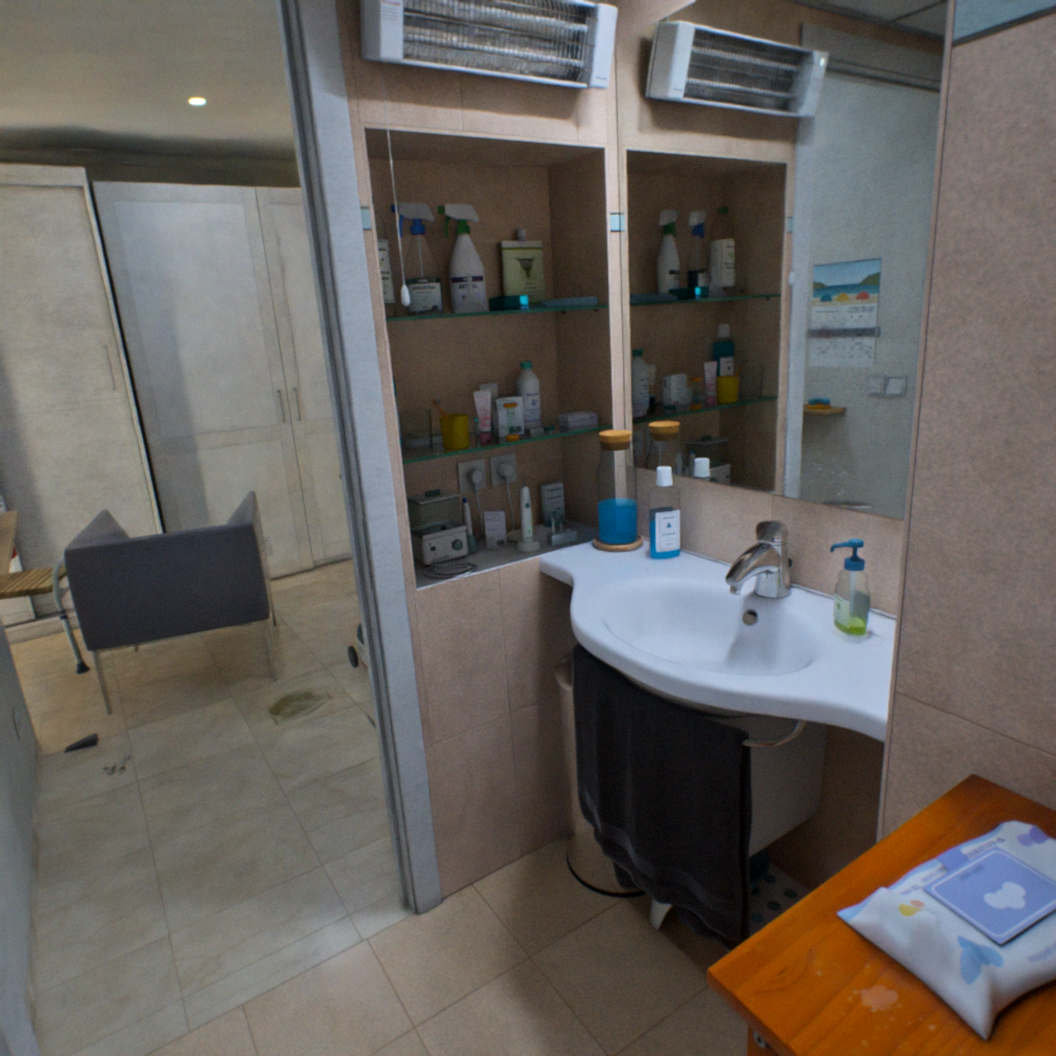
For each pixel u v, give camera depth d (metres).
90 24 2.397
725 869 1.241
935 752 0.721
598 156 1.719
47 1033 1.582
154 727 2.813
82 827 2.254
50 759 2.642
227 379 4.042
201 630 2.955
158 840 2.172
